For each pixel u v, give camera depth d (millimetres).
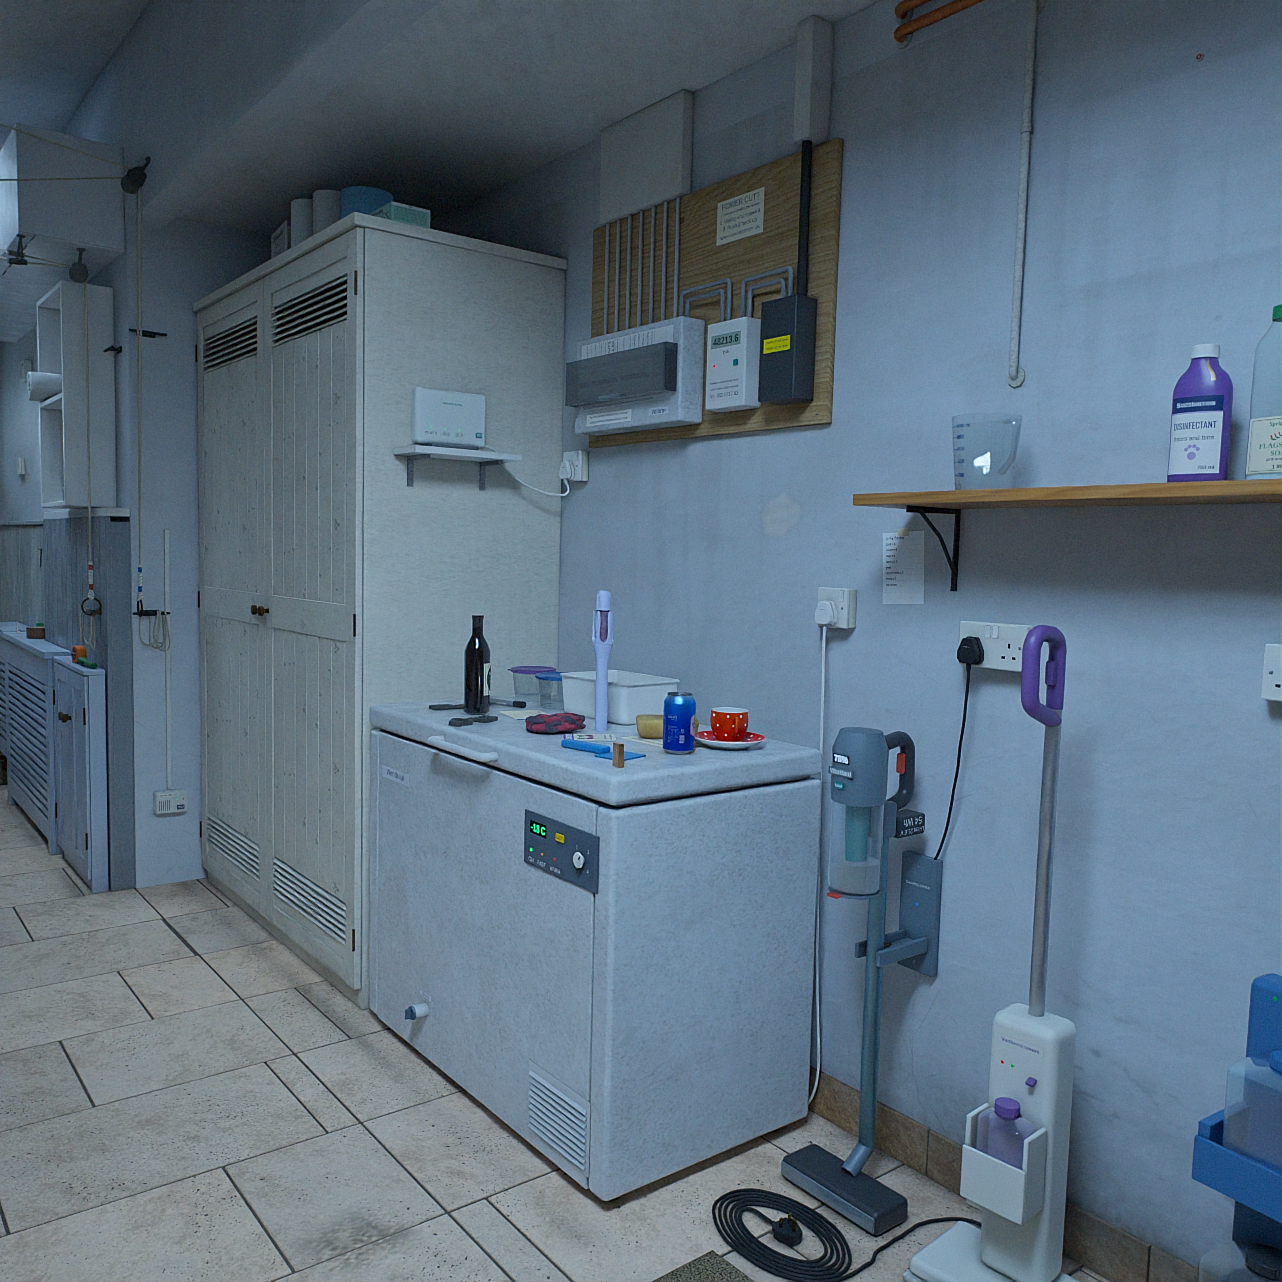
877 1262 1949
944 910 2182
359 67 2605
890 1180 2208
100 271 4038
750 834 2203
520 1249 1960
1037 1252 1799
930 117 2149
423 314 2895
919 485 2196
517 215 3360
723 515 2659
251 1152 2249
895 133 2217
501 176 3342
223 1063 2631
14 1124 2334
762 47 2451
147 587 3884
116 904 3761
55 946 3359
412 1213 2057
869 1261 1940
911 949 2156
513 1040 2292
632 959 2039
